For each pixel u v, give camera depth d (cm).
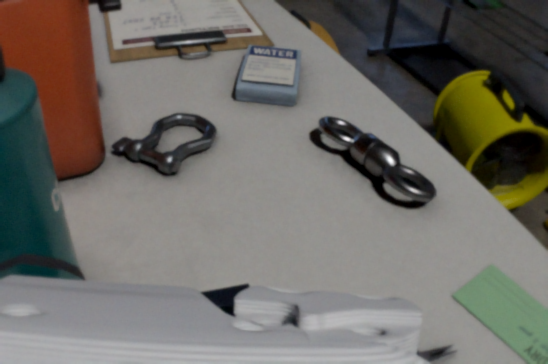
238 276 41.9
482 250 46.0
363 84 67.6
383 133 59.1
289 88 61.1
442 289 42.3
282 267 43.0
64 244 33.9
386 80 263.1
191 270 42.0
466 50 304.7
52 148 45.7
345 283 42.2
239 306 5.5
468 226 48.4
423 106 246.5
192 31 75.2
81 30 40.8
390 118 61.7
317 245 45.2
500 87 180.4
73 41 40.6
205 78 65.6
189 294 5.5
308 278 42.3
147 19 77.9
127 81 64.0
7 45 38.0
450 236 47.2
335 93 65.1
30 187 28.7
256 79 61.6
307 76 67.9
